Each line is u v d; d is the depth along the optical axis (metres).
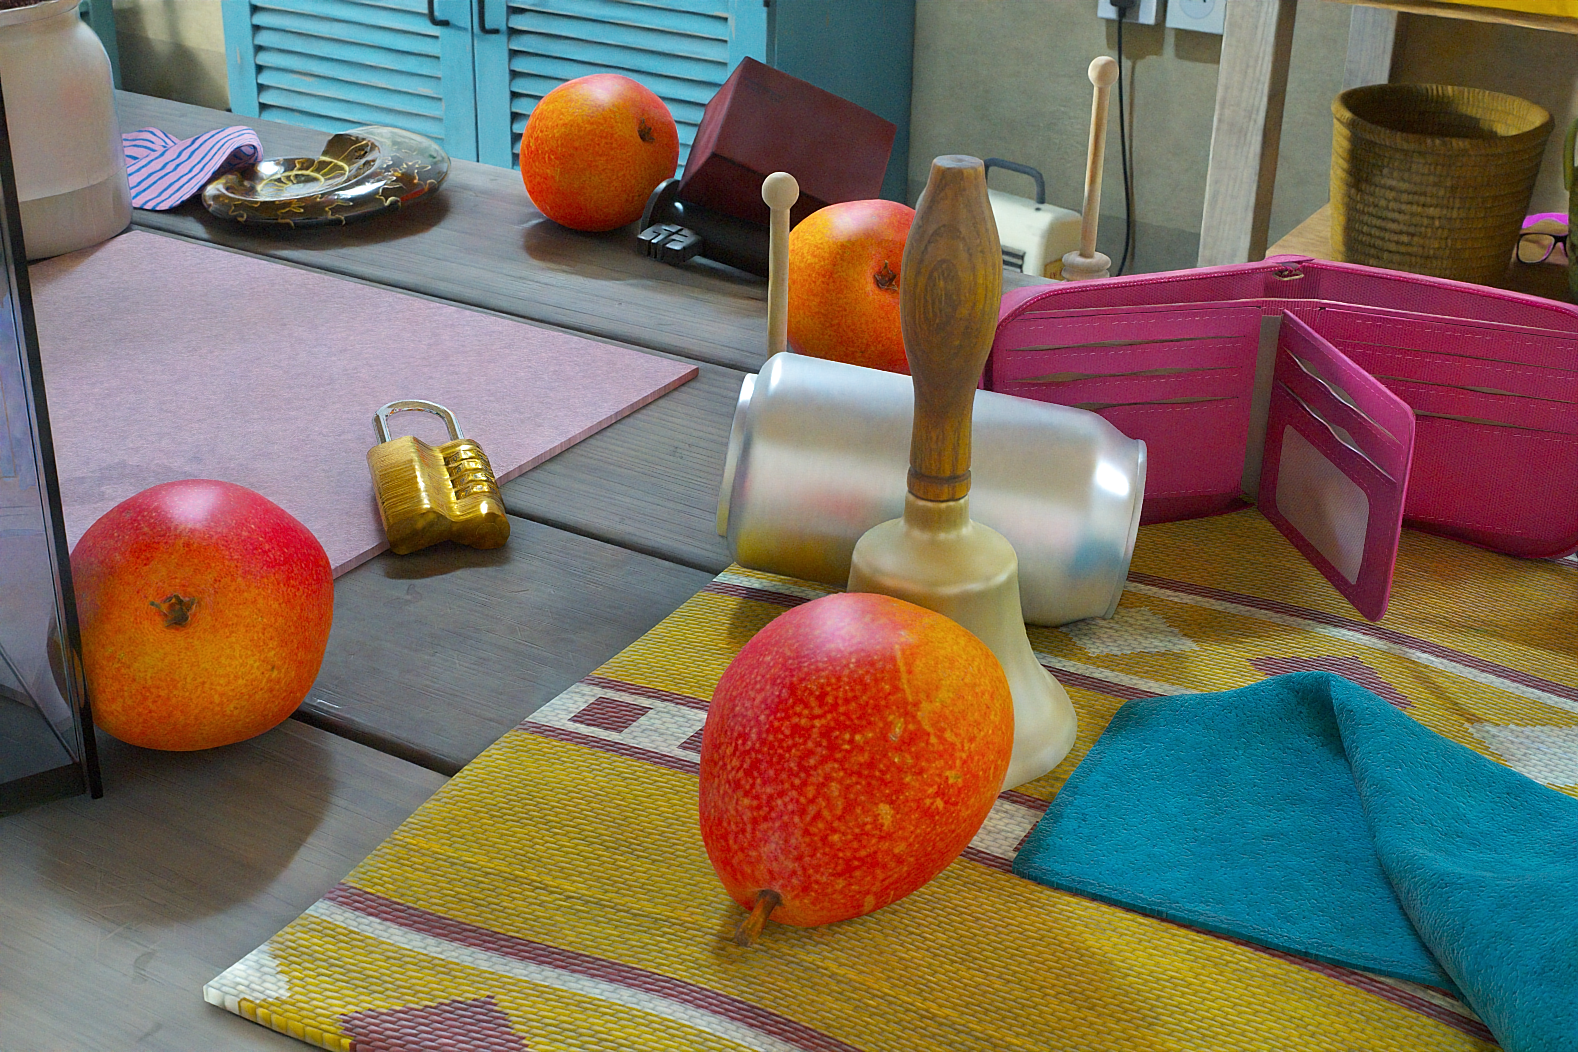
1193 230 2.994
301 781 0.558
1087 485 0.601
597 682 0.599
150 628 0.526
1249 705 0.576
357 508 0.701
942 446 0.543
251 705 0.540
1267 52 2.244
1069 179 3.064
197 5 3.824
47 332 0.841
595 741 0.570
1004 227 2.771
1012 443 0.604
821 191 0.906
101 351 0.824
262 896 0.511
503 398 0.790
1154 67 2.934
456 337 0.847
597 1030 0.462
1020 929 0.502
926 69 3.117
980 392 0.623
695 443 0.766
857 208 0.787
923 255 0.520
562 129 0.937
